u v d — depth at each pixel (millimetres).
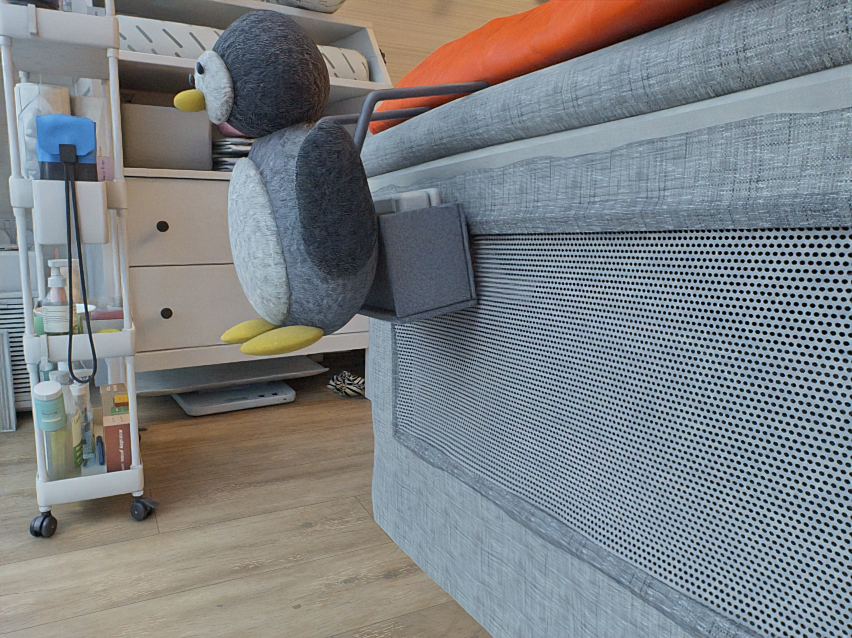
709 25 243
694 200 266
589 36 303
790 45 217
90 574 1033
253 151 398
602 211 312
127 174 1486
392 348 542
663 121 276
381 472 593
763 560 287
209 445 1557
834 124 217
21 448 1504
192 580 1027
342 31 1891
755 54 228
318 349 1811
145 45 1484
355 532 1186
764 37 223
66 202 1005
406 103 526
